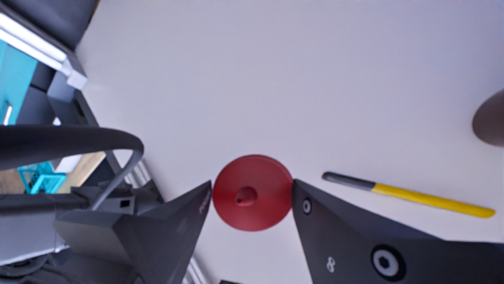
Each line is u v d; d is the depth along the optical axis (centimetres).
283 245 25.0
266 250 26.2
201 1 25.5
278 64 22.2
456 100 16.2
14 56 57.4
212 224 29.9
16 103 70.1
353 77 19.2
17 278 210.4
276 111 23.0
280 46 21.8
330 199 6.3
